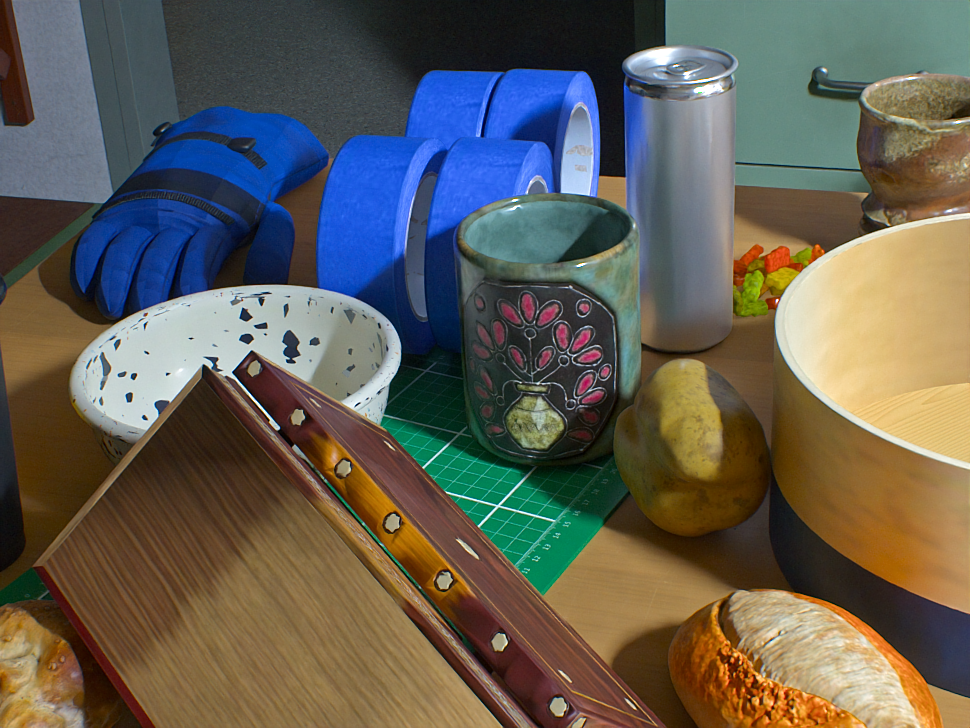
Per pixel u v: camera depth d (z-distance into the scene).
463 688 0.542
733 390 0.747
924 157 0.928
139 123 3.044
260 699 0.578
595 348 0.780
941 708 0.651
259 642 0.586
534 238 0.837
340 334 0.865
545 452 0.801
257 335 0.882
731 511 0.729
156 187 1.035
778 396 0.708
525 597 0.641
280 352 0.883
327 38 3.979
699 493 0.729
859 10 2.125
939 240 0.807
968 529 0.622
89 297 0.998
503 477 0.810
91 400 0.813
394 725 0.550
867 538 0.658
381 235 0.855
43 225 3.069
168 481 0.628
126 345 0.848
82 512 0.644
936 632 0.650
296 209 1.124
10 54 3.031
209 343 0.879
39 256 2.957
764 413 0.854
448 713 0.541
